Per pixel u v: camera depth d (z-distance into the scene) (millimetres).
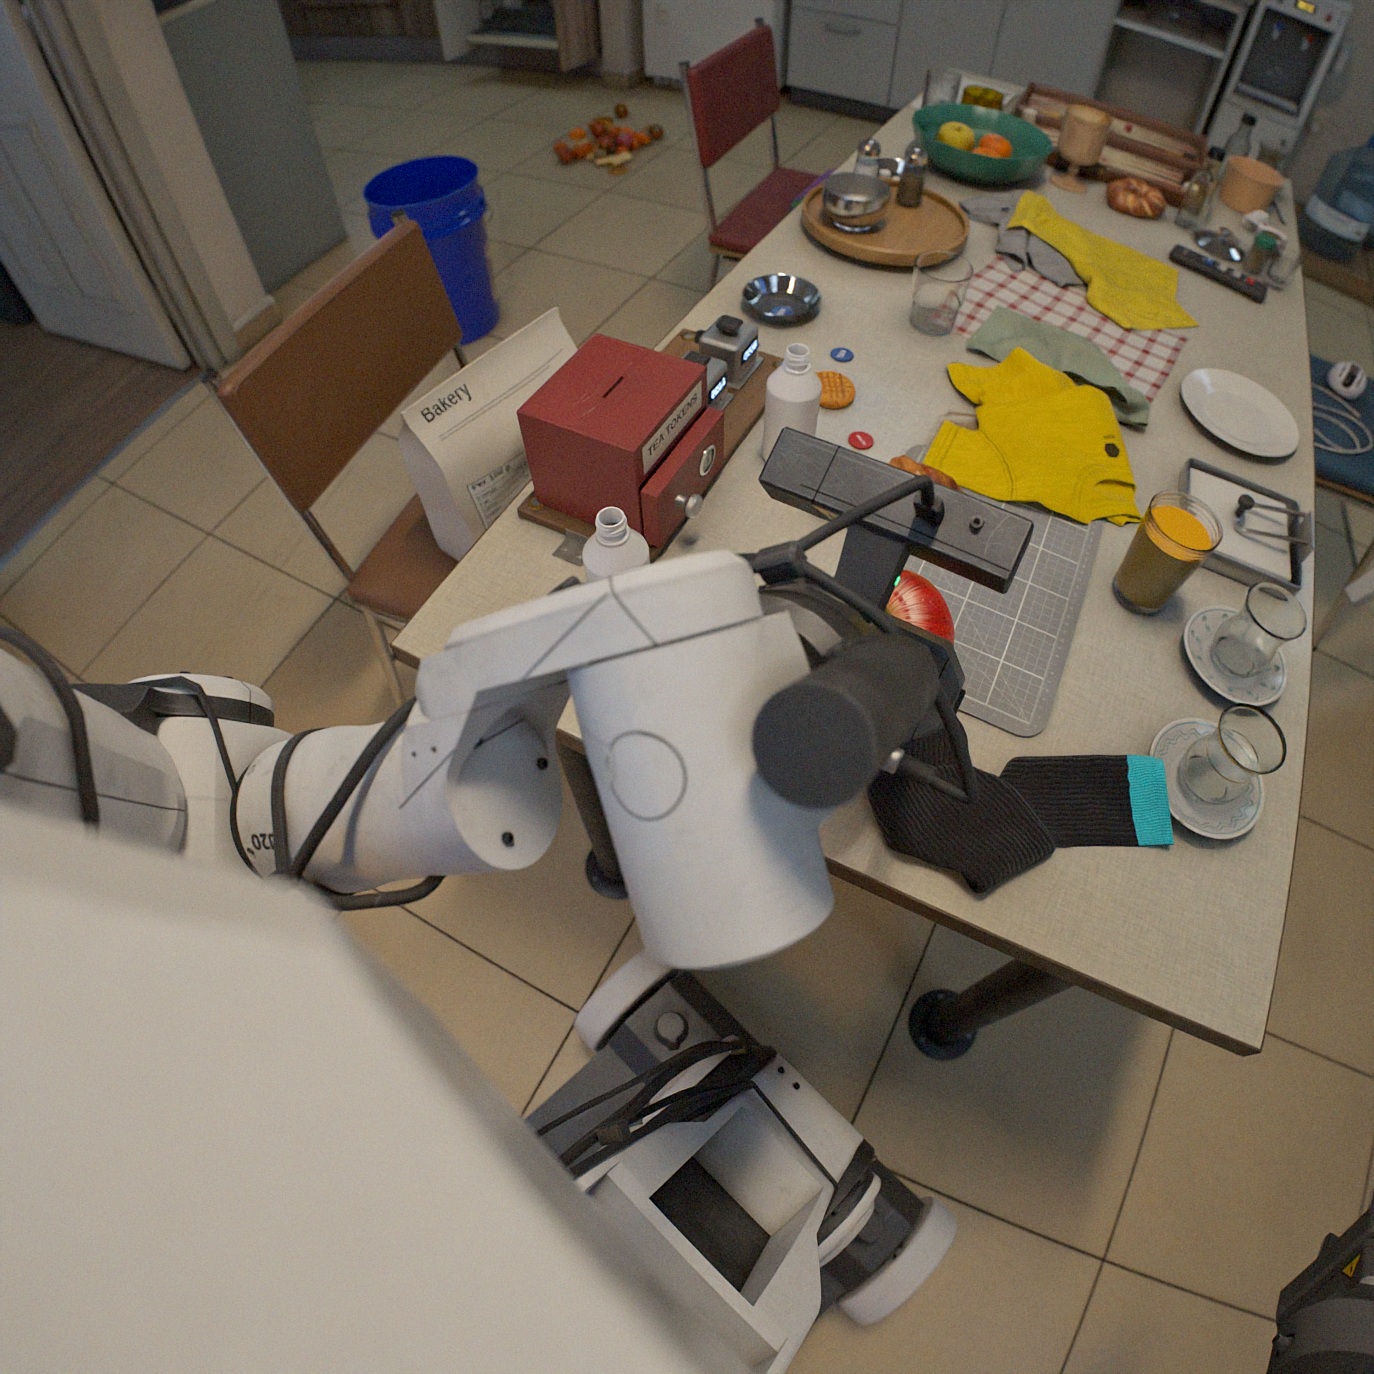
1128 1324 969
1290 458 855
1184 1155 1098
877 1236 854
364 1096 58
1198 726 640
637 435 645
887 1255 872
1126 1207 1062
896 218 1051
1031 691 671
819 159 2752
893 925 1304
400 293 969
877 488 348
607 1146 411
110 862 65
